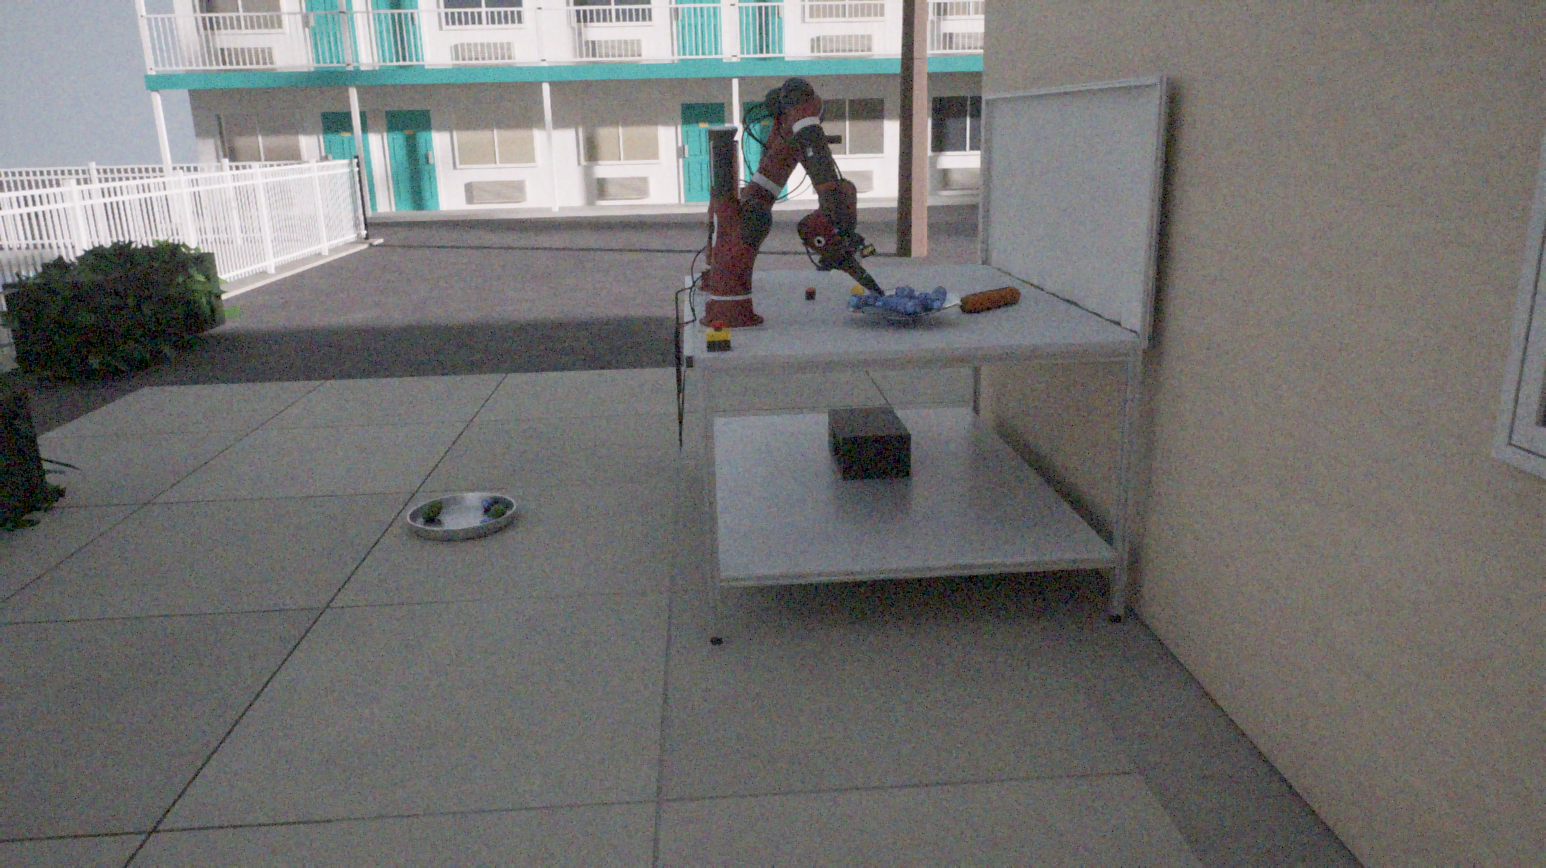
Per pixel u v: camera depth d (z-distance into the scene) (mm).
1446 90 1897
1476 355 1850
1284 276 2453
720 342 3077
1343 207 2216
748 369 3055
